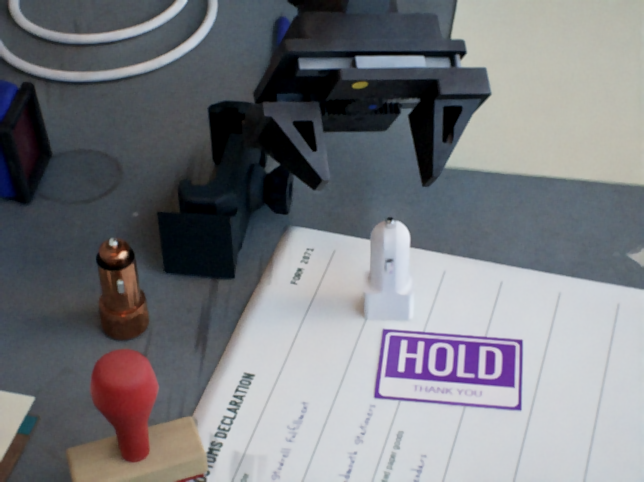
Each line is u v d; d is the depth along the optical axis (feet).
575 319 2.405
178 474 2.110
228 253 2.456
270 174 2.550
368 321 2.407
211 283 2.496
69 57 3.085
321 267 2.523
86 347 2.375
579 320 2.403
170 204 2.674
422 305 2.440
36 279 2.513
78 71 3.041
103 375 1.966
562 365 2.317
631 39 3.090
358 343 2.364
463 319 2.410
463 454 2.172
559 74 2.986
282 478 2.143
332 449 2.187
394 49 2.361
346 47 2.333
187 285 2.493
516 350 2.342
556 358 2.330
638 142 2.791
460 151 2.779
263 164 2.725
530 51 3.059
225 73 3.024
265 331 2.392
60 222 2.637
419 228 2.605
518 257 2.536
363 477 2.142
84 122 2.891
